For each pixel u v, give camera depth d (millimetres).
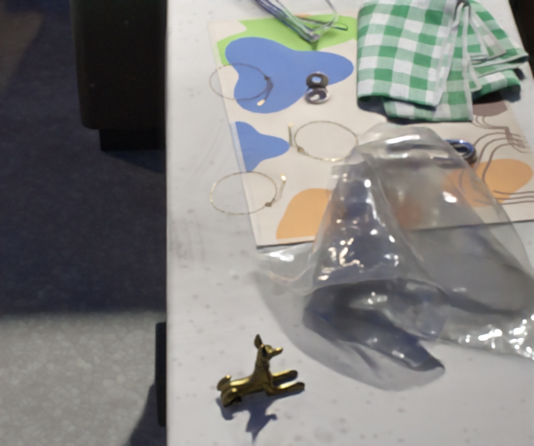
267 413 950
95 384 1928
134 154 2302
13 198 2219
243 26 1294
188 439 933
